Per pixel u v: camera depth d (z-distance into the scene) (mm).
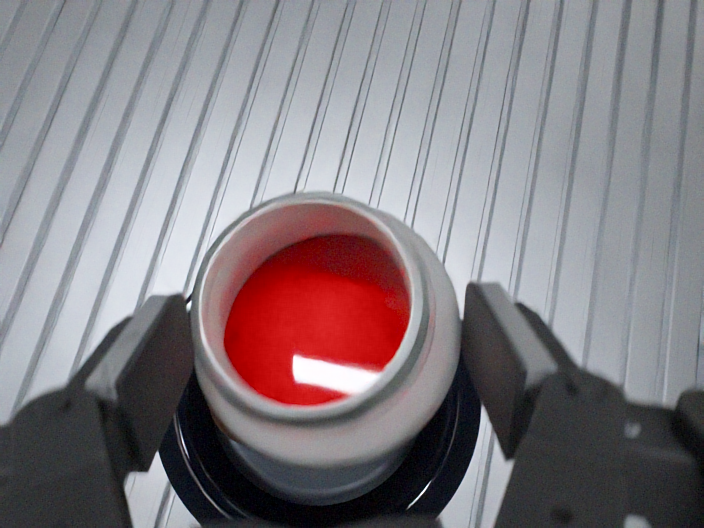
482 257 499
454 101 531
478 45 548
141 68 526
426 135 534
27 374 454
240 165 505
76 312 466
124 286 473
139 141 507
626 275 495
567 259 497
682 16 567
